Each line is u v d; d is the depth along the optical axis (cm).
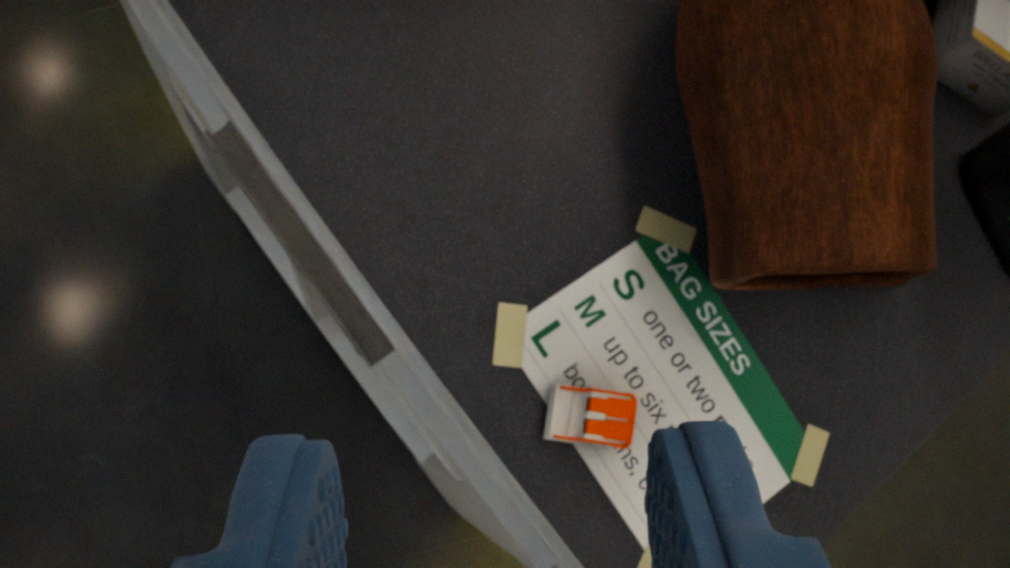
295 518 10.2
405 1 46.4
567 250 46.6
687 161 48.2
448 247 45.6
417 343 44.9
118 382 136.0
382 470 142.1
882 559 155.5
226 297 140.3
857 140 36.6
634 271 47.1
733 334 47.7
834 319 48.9
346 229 44.8
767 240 37.2
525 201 46.4
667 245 47.5
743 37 38.0
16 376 132.8
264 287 141.5
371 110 45.5
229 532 10.0
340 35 45.6
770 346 48.0
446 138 46.1
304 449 11.4
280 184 54.8
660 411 46.6
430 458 127.9
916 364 49.6
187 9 44.3
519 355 45.6
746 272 37.8
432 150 45.9
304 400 141.0
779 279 46.1
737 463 10.9
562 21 47.8
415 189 45.5
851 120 36.5
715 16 39.2
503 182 46.3
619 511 45.8
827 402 48.3
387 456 142.4
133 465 135.2
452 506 136.7
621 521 45.8
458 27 46.7
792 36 36.8
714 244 41.4
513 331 45.7
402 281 45.0
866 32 36.3
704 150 41.2
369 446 142.1
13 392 132.4
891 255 36.7
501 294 45.8
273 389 140.3
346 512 140.5
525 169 46.6
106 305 136.7
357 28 45.8
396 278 45.0
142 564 133.9
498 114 46.6
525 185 46.5
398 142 45.6
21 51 137.1
